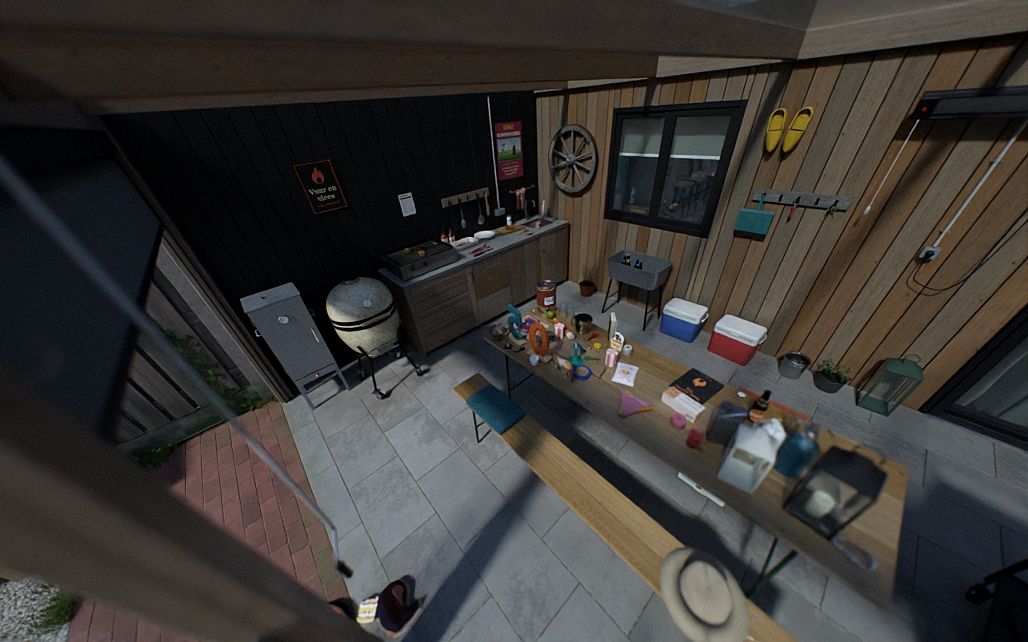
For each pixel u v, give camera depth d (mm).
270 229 2575
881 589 1058
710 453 1498
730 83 2442
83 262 536
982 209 1865
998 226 1850
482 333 3766
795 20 2075
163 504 571
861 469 1045
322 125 2551
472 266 3376
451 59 1599
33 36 401
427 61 1531
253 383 2945
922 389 2389
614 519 1569
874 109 1996
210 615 651
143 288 1183
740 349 2948
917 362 2249
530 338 2124
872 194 2154
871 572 1096
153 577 549
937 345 2235
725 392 1791
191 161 2147
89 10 396
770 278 2804
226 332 2655
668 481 2167
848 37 1922
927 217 2026
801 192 2400
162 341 642
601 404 1788
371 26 584
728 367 3006
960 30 1655
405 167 3085
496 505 2123
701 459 1477
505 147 3745
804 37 2047
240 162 2307
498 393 2269
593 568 1797
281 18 506
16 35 393
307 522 2125
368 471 2400
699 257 3175
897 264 2209
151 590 556
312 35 537
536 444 1951
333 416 2877
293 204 2611
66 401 573
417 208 3326
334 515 2149
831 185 2279
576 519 2014
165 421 2636
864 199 2191
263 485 2371
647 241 3514
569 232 4292
